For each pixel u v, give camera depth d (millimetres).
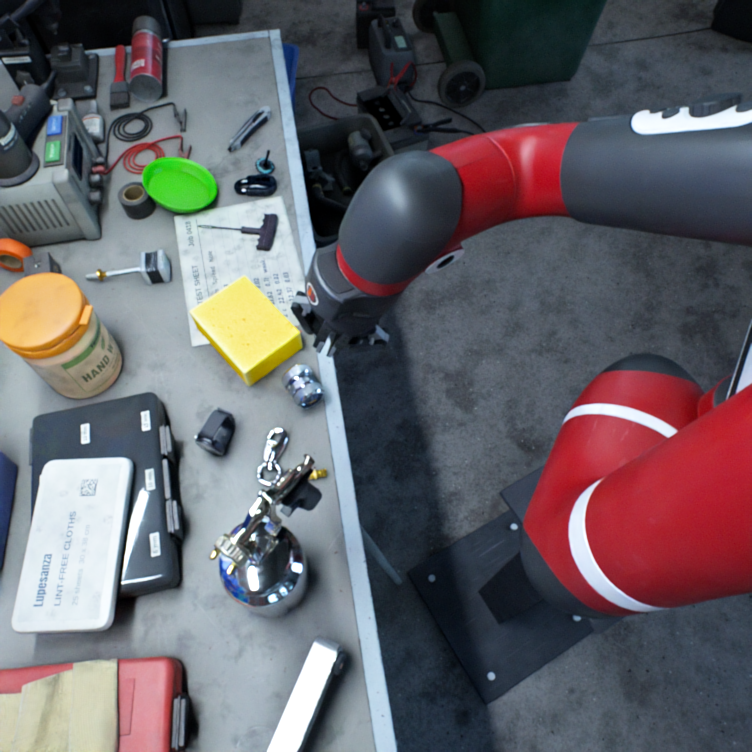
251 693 771
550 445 1873
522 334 2062
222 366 994
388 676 1578
